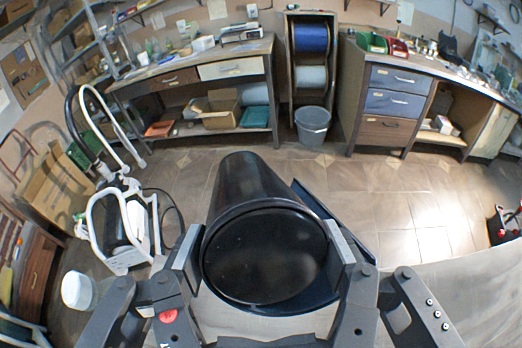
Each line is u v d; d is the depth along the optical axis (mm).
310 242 90
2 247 576
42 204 943
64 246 1172
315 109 1464
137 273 1061
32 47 642
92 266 1100
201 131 1509
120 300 56
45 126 1182
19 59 541
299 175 1370
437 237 923
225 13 1133
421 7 737
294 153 1504
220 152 1621
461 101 1042
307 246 90
